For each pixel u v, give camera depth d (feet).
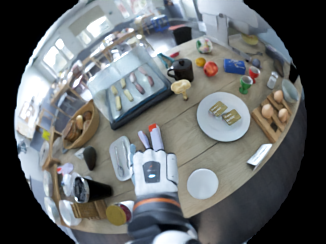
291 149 1.932
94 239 2.584
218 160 0.961
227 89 1.259
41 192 2.946
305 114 1.699
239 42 1.628
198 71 1.560
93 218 0.891
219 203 2.468
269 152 0.760
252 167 0.790
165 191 0.434
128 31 5.543
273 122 0.853
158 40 8.480
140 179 0.491
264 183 2.102
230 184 0.813
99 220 0.988
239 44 1.596
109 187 1.120
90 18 7.218
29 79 5.407
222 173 0.891
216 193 0.824
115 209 0.734
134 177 0.533
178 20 10.895
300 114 1.988
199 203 0.833
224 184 0.836
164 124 1.344
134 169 0.555
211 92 1.321
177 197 0.406
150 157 0.601
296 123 2.077
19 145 0.643
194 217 2.504
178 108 1.379
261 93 1.050
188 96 1.411
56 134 2.114
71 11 3.762
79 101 8.371
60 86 6.280
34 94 6.589
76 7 3.713
